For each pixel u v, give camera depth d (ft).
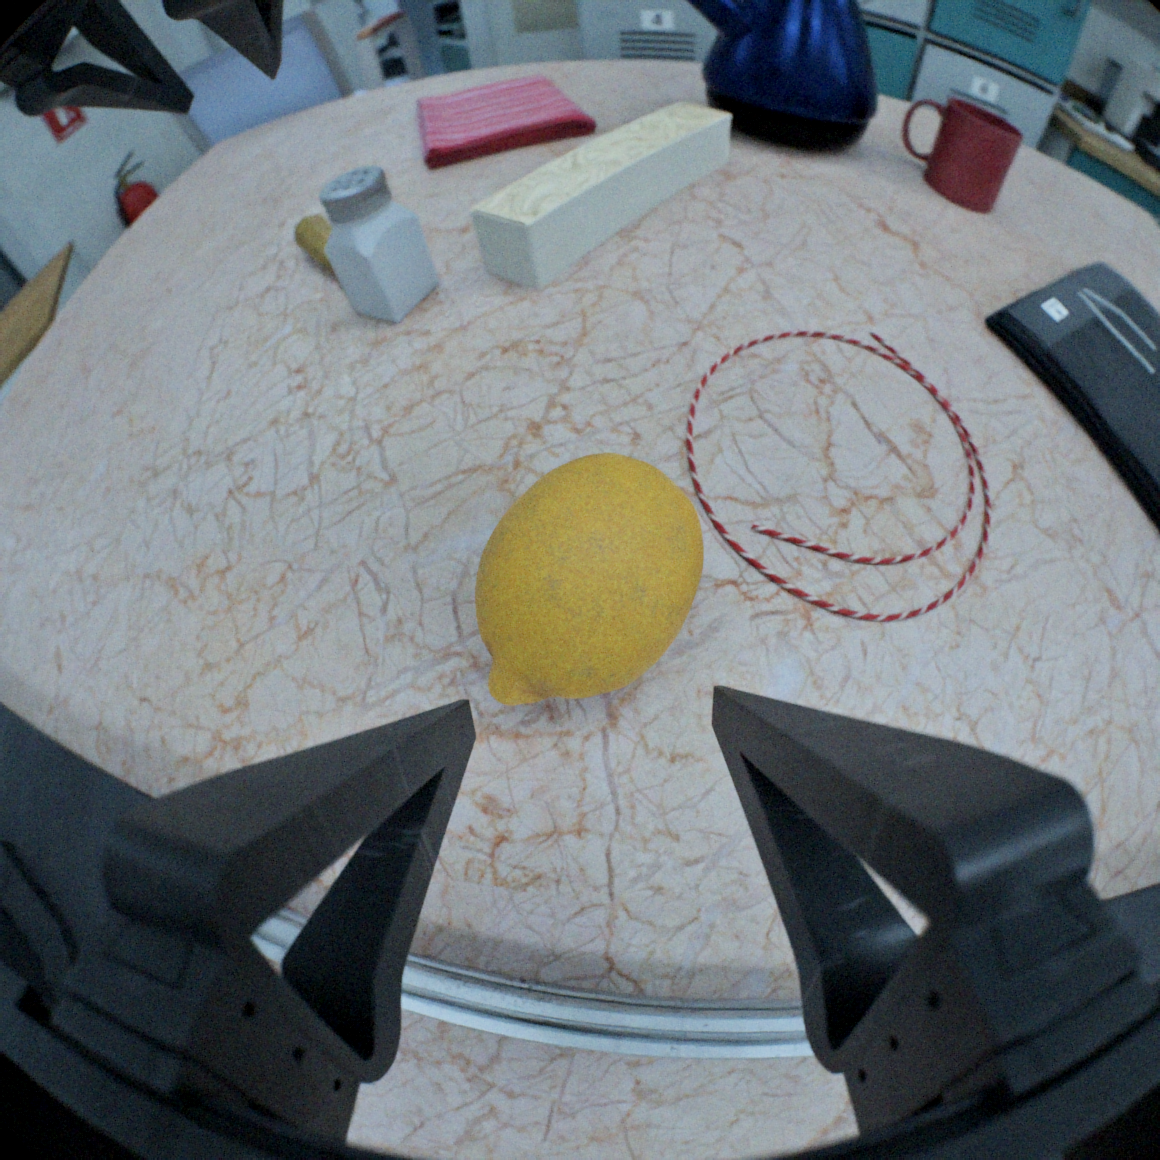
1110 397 0.771
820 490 0.799
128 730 0.712
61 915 0.496
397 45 9.267
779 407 0.861
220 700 0.728
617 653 0.544
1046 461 0.804
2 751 0.610
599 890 0.614
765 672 0.704
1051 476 0.791
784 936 0.573
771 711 0.282
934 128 1.440
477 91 1.501
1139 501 0.755
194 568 0.820
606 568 0.525
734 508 0.795
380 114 1.612
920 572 0.740
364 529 0.820
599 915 0.602
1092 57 1.525
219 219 1.388
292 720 0.712
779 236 1.054
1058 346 0.821
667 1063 0.515
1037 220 1.170
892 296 0.971
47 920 0.466
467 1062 0.523
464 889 0.620
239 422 0.941
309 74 1.986
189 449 0.931
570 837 0.641
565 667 0.545
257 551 0.822
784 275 0.996
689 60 2.062
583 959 0.580
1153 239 1.262
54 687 0.748
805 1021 0.201
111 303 1.294
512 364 0.927
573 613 0.522
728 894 0.601
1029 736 0.632
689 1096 0.491
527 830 0.647
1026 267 1.045
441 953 0.587
